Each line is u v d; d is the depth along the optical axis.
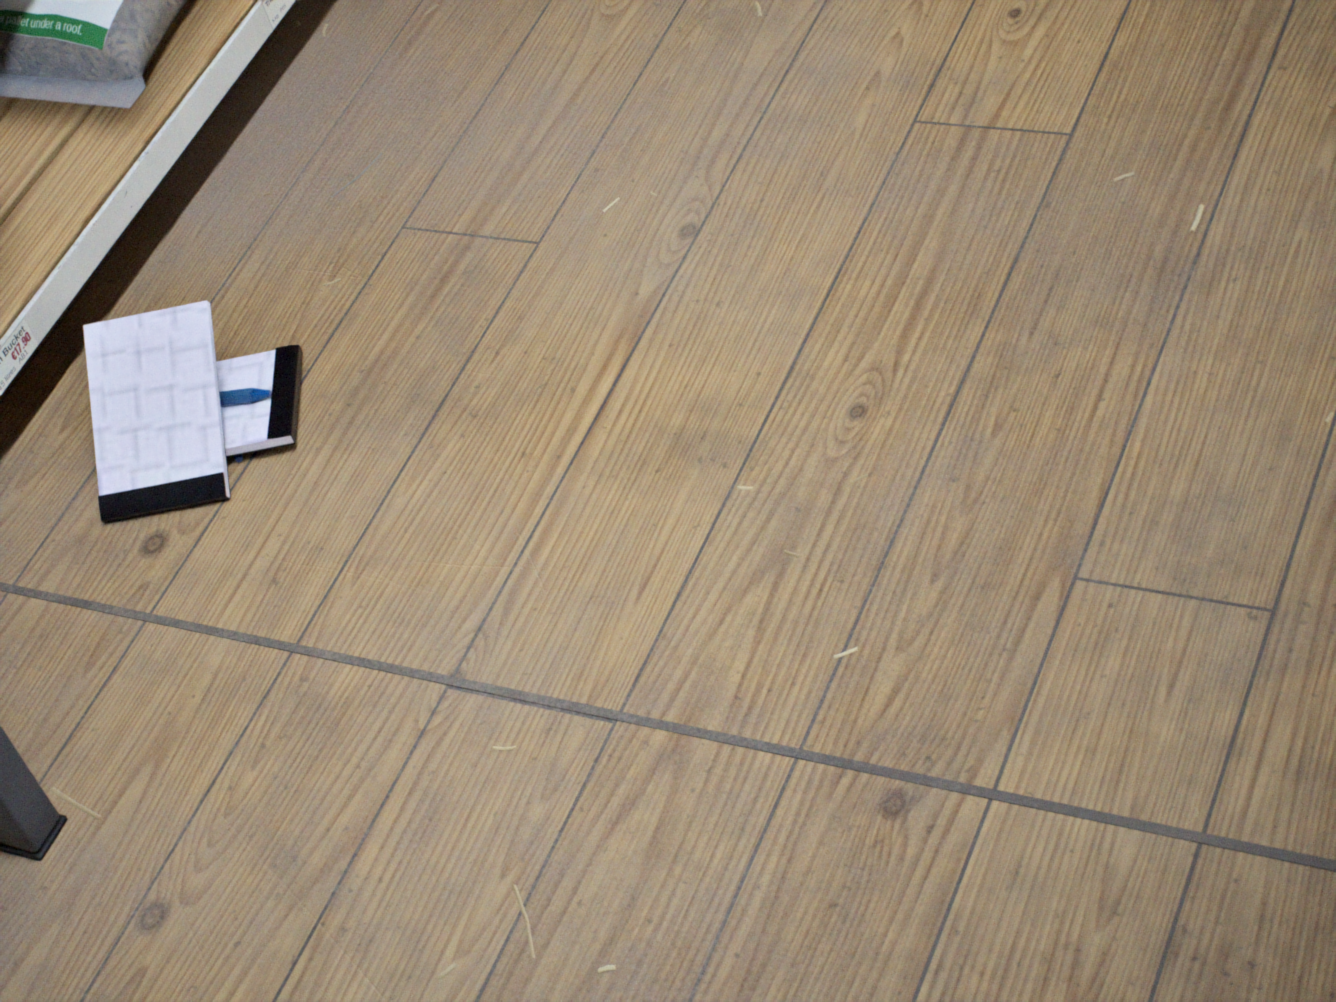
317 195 2.303
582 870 1.701
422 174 2.285
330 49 2.462
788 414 1.952
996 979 1.563
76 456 2.135
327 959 1.704
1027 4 2.231
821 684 1.759
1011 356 1.934
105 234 2.175
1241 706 1.657
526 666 1.841
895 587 1.803
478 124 2.315
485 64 2.378
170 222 2.332
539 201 2.214
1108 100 2.113
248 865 1.778
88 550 2.049
